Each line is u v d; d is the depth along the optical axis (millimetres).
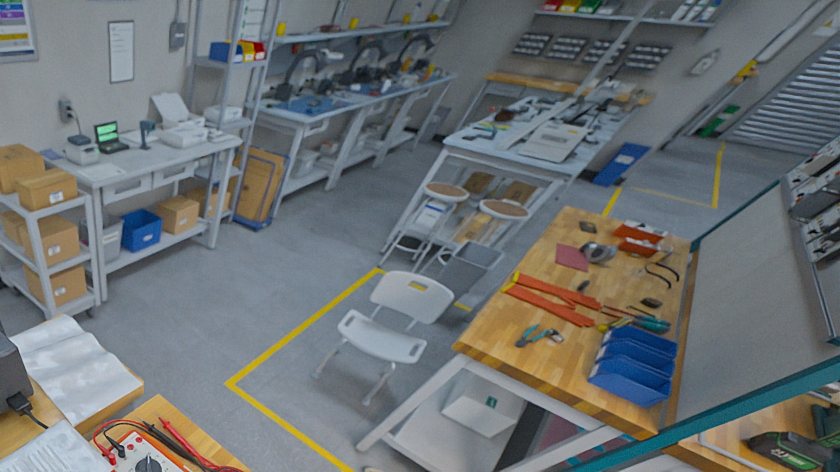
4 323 2633
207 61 2628
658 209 4380
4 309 2738
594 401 1157
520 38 4700
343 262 3341
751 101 6189
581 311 1474
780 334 1012
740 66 3861
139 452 525
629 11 4145
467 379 1926
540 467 1386
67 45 2164
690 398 1108
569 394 1182
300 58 3245
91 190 2147
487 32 4954
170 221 3058
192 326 2678
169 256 3312
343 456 1998
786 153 6107
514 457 2029
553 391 1209
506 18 4781
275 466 1944
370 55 4289
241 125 2978
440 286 1911
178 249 3399
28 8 1928
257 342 2586
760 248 1397
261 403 2224
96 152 2234
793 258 1202
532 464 1401
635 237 1880
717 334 1227
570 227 1981
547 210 4255
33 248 1979
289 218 3900
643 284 1624
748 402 926
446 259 3437
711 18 3839
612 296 1553
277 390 2297
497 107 5244
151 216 2951
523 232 3860
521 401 1792
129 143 2543
